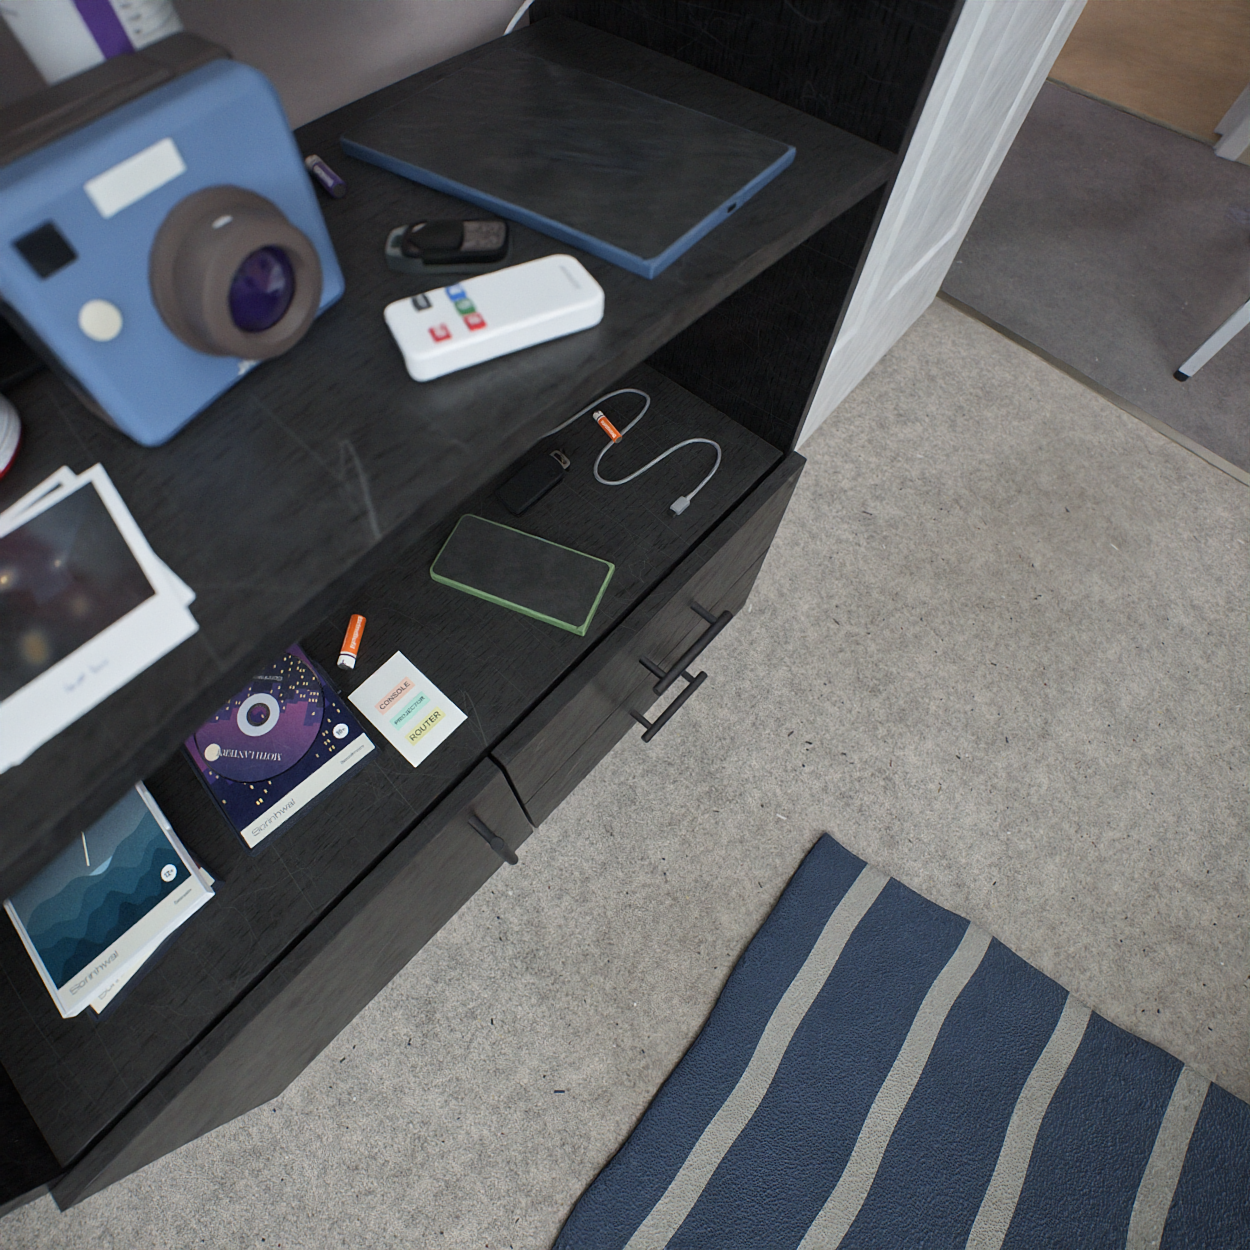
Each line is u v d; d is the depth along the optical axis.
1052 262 1.531
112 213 0.211
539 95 0.406
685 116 0.396
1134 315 1.454
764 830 0.937
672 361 0.711
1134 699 1.027
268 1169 0.744
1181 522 1.188
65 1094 0.435
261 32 0.398
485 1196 0.739
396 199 0.366
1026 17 0.739
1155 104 1.923
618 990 0.846
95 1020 0.445
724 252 0.346
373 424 0.289
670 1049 0.815
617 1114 0.781
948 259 1.274
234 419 0.291
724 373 0.669
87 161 0.199
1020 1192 0.736
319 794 0.522
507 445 0.291
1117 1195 0.734
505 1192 0.742
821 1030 0.818
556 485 0.656
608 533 0.645
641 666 0.712
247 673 0.250
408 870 0.529
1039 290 1.478
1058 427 1.283
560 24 0.478
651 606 0.617
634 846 0.927
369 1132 0.766
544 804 0.792
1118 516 1.189
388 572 0.624
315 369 0.304
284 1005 0.502
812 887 0.891
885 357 1.350
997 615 1.090
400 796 0.536
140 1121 0.432
